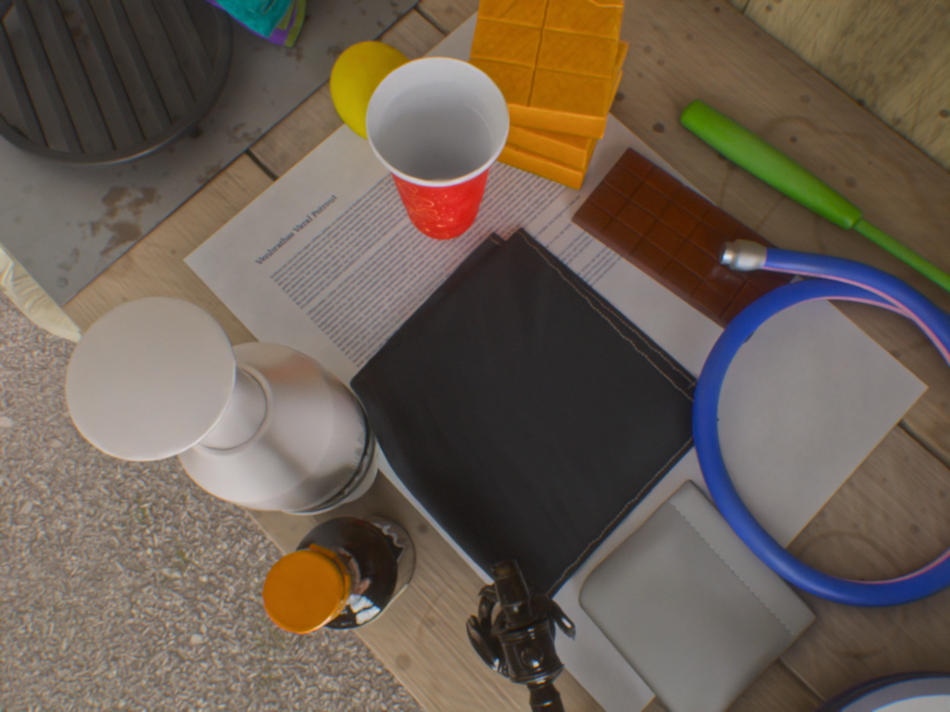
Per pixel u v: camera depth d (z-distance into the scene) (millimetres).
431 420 432
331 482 344
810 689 403
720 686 387
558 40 420
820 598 411
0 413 1290
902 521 421
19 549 1233
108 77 473
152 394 209
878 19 438
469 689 400
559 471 424
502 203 471
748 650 392
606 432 430
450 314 448
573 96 410
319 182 475
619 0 424
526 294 451
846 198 471
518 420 432
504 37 420
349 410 344
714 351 427
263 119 486
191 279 460
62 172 477
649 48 500
